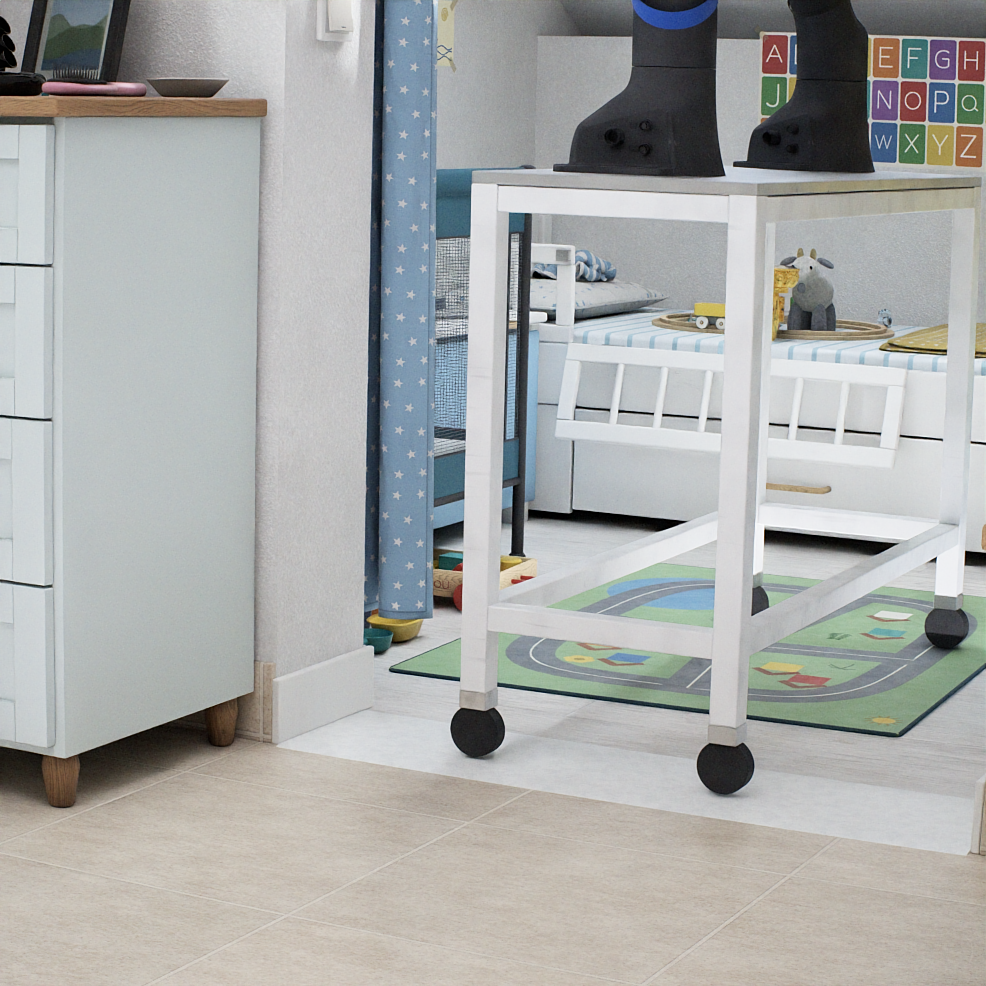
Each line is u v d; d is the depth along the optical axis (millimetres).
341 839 2856
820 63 3662
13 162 2815
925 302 5452
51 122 2797
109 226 2887
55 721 2907
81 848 2786
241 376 3176
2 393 2856
